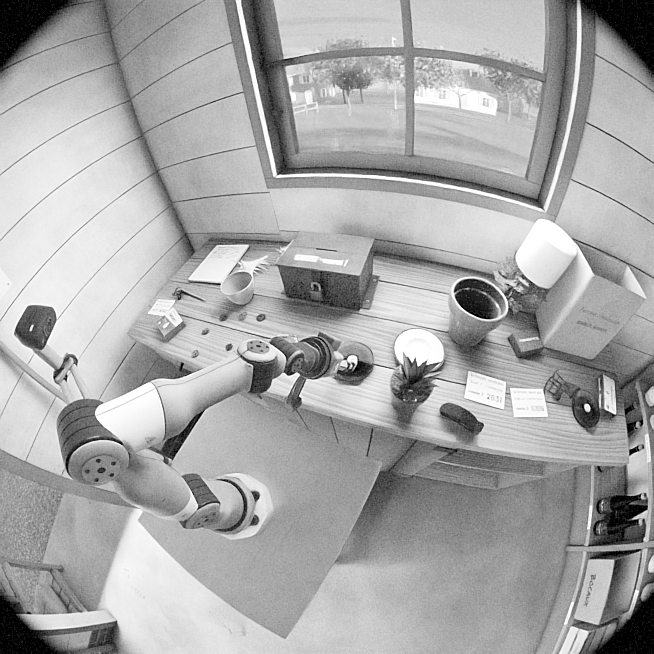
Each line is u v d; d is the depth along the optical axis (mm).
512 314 615
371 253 685
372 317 665
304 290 695
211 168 759
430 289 704
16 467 371
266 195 798
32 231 412
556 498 873
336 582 862
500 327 595
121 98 500
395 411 507
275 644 635
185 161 759
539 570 652
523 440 415
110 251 736
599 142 265
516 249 561
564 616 343
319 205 772
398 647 579
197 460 549
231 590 351
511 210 532
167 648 517
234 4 269
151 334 729
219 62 432
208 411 631
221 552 408
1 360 366
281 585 362
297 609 325
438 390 521
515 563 732
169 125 630
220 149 687
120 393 886
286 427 589
